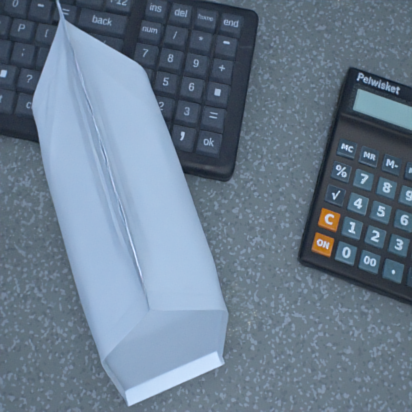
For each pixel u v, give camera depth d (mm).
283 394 483
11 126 532
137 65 388
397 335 498
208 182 534
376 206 515
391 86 537
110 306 319
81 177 332
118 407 477
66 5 556
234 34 553
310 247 507
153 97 393
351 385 486
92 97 320
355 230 509
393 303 506
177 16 554
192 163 525
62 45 336
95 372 485
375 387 486
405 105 532
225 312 369
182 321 364
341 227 512
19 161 536
